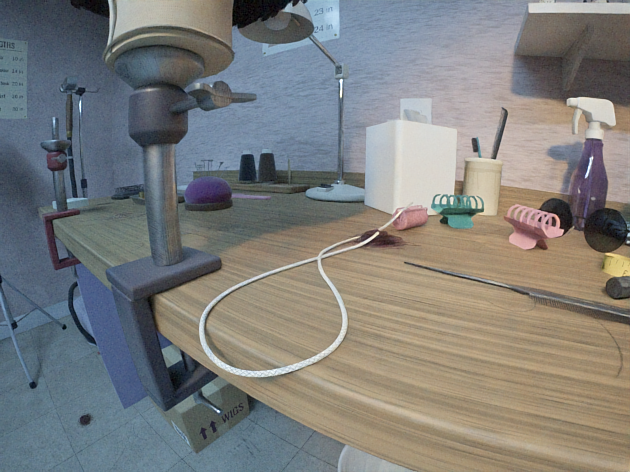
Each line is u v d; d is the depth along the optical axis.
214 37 0.142
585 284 0.166
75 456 0.633
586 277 0.179
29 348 1.105
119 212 0.482
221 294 0.165
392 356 0.114
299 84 0.793
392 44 0.616
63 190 0.443
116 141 1.620
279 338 0.128
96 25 1.319
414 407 0.084
